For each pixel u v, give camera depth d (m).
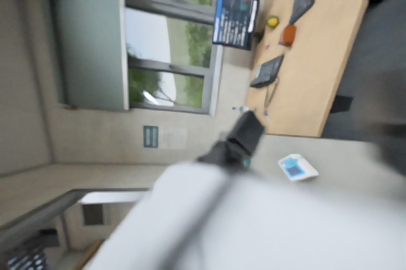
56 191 0.606
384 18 0.758
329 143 0.264
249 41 0.809
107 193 0.658
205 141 1.147
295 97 0.583
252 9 0.765
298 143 0.338
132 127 1.017
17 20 0.727
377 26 0.785
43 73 0.839
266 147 0.473
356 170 0.219
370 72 0.799
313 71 0.506
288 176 0.333
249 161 0.578
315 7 0.521
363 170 0.211
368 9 0.833
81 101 0.882
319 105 0.472
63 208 0.579
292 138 0.359
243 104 1.112
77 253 1.111
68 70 0.827
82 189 0.654
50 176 0.762
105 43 0.816
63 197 0.589
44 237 1.153
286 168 0.342
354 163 0.223
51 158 0.973
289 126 0.604
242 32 0.789
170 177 0.051
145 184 0.739
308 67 0.530
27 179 0.706
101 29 0.795
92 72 0.847
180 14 0.982
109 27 0.798
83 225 1.164
